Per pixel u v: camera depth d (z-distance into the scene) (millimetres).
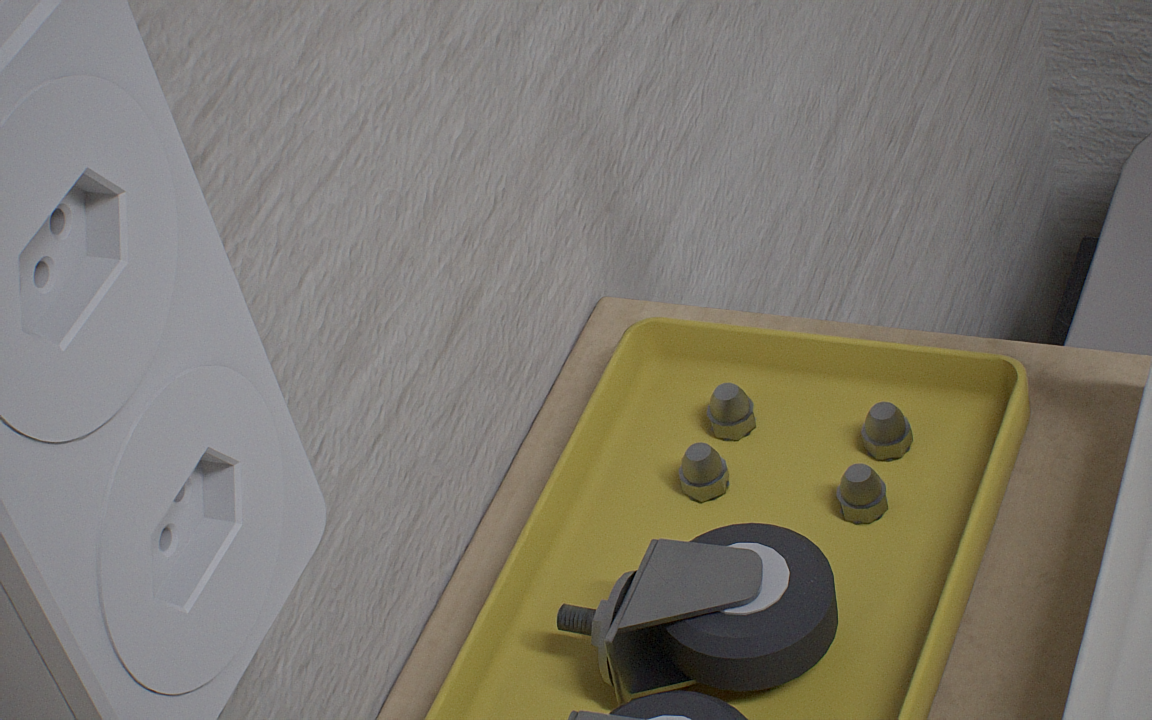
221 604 495
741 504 709
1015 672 645
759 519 703
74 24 428
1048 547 675
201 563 492
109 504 453
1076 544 674
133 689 469
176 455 473
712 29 873
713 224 896
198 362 479
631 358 749
